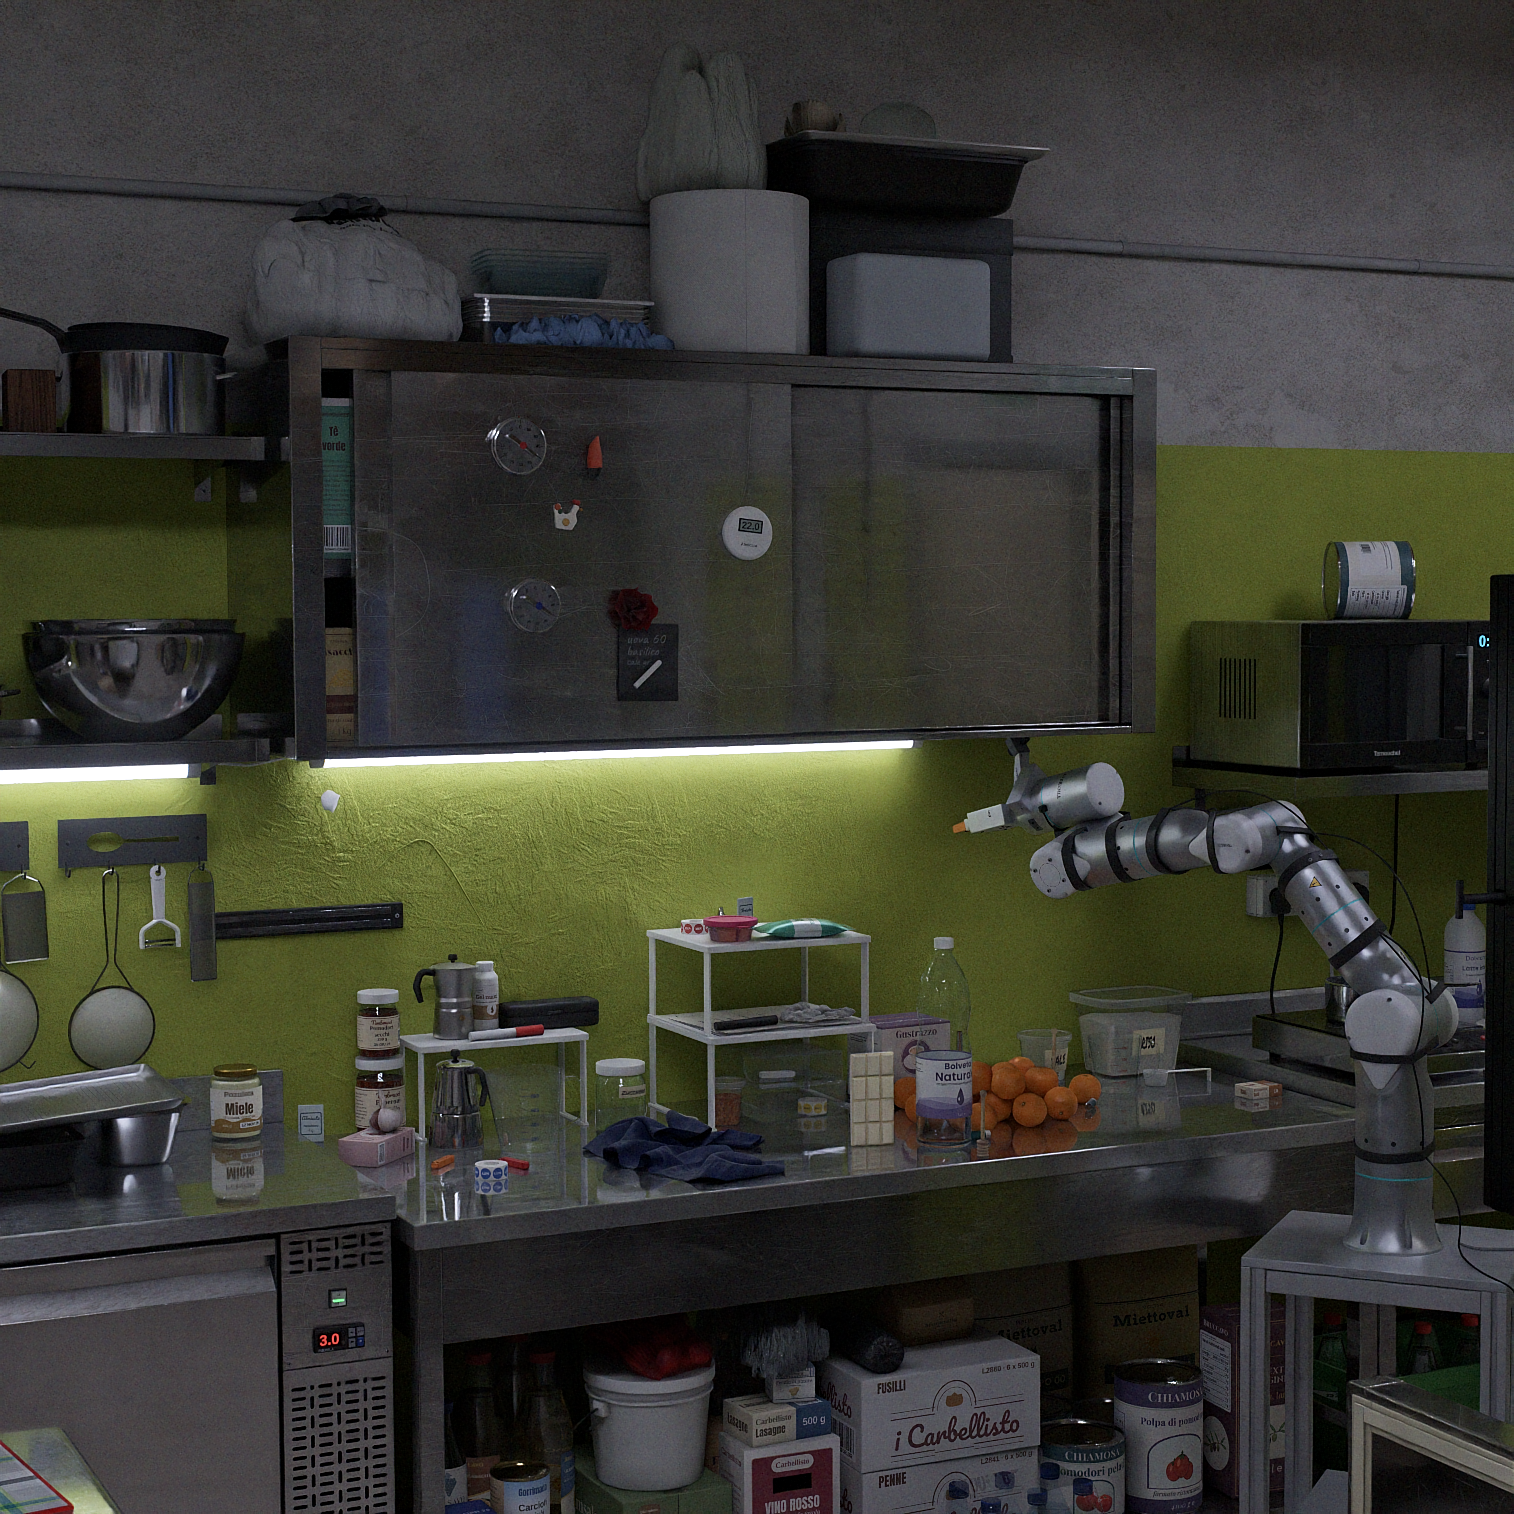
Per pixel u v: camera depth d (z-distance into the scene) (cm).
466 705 422.2
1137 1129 456.9
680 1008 484.8
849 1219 422.9
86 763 405.9
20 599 429.7
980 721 467.1
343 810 455.1
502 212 459.3
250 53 441.2
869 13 490.8
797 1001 495.2
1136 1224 447.0
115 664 402.7
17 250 426.6
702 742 440.0
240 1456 388.2
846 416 452.4
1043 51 507.4
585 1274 403.5
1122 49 515.1
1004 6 503.1
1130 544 475.2
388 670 418.5
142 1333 380.9
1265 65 529.8
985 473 464.9
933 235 472.1
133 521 436.9
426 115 455.0
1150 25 517.5
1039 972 518.0
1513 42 556.8
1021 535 468.8
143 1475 382.1
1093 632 478.9
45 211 428.1
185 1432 384.4
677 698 436.3
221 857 446.3
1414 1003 423.9
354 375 411.4
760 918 490.9
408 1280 396.3
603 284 470.7
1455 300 553.7
